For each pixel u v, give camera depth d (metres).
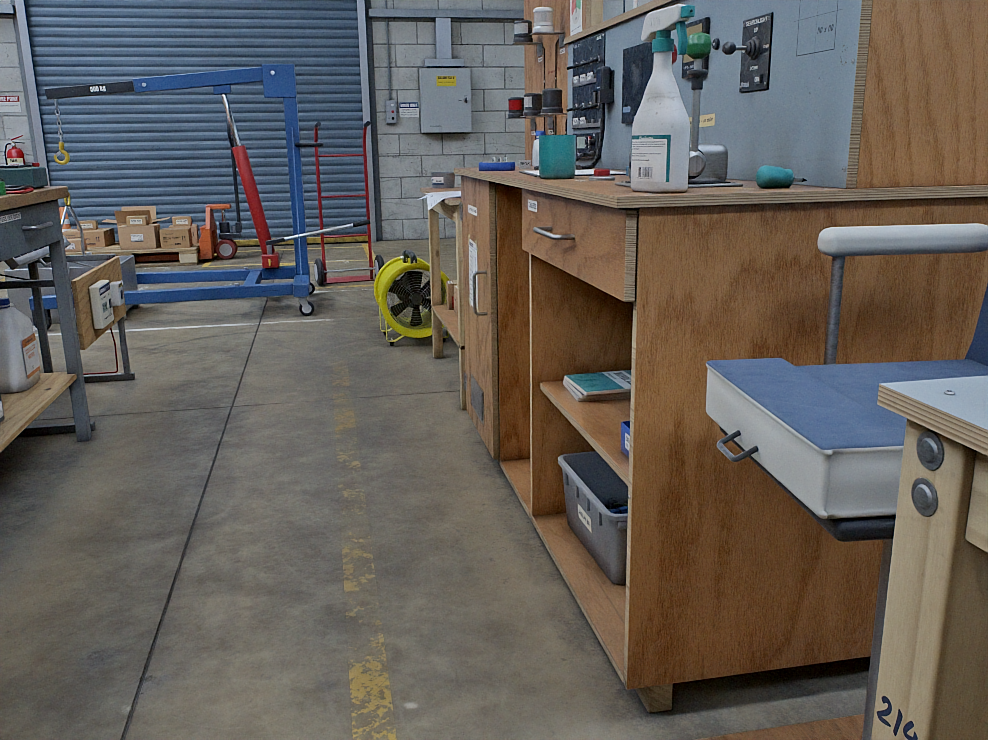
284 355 4.250
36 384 2.859
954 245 1.260
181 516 2.419
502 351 2.470
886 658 0.770
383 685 1.650
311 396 3.551
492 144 9.144
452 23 8.769
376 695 1.620
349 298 5.787
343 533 2.296
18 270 4.986
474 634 1.816
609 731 1.512
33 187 2.638
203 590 2.014
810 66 1.431
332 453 2.893
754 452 1.065
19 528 2.360
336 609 1.923
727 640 1.526
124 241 7.461
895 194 1.362
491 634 1.815
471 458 2.826
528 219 1.922
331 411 3.347
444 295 4.466
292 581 2.049
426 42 8.766
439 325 4.103
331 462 2.811
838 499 0.919
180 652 1.769
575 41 2.697
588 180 1.785
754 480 1.456
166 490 2.604
